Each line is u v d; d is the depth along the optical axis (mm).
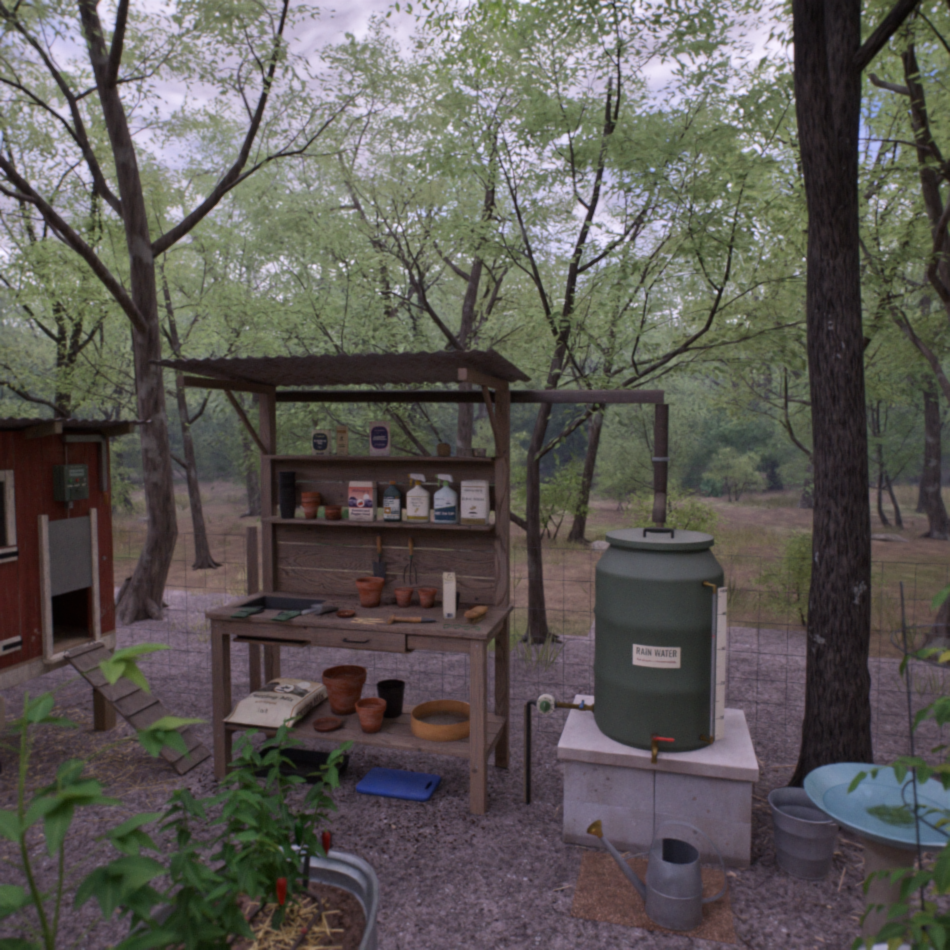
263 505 4258
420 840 3260
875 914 2247
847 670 3353
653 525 7984
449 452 3895
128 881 1306
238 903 2001
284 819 1901
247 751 1929
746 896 2865
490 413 3610
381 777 3795
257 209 14182
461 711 3940
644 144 4520
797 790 3187
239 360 3396
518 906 2805
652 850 2749
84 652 4112
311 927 1903
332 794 3676
